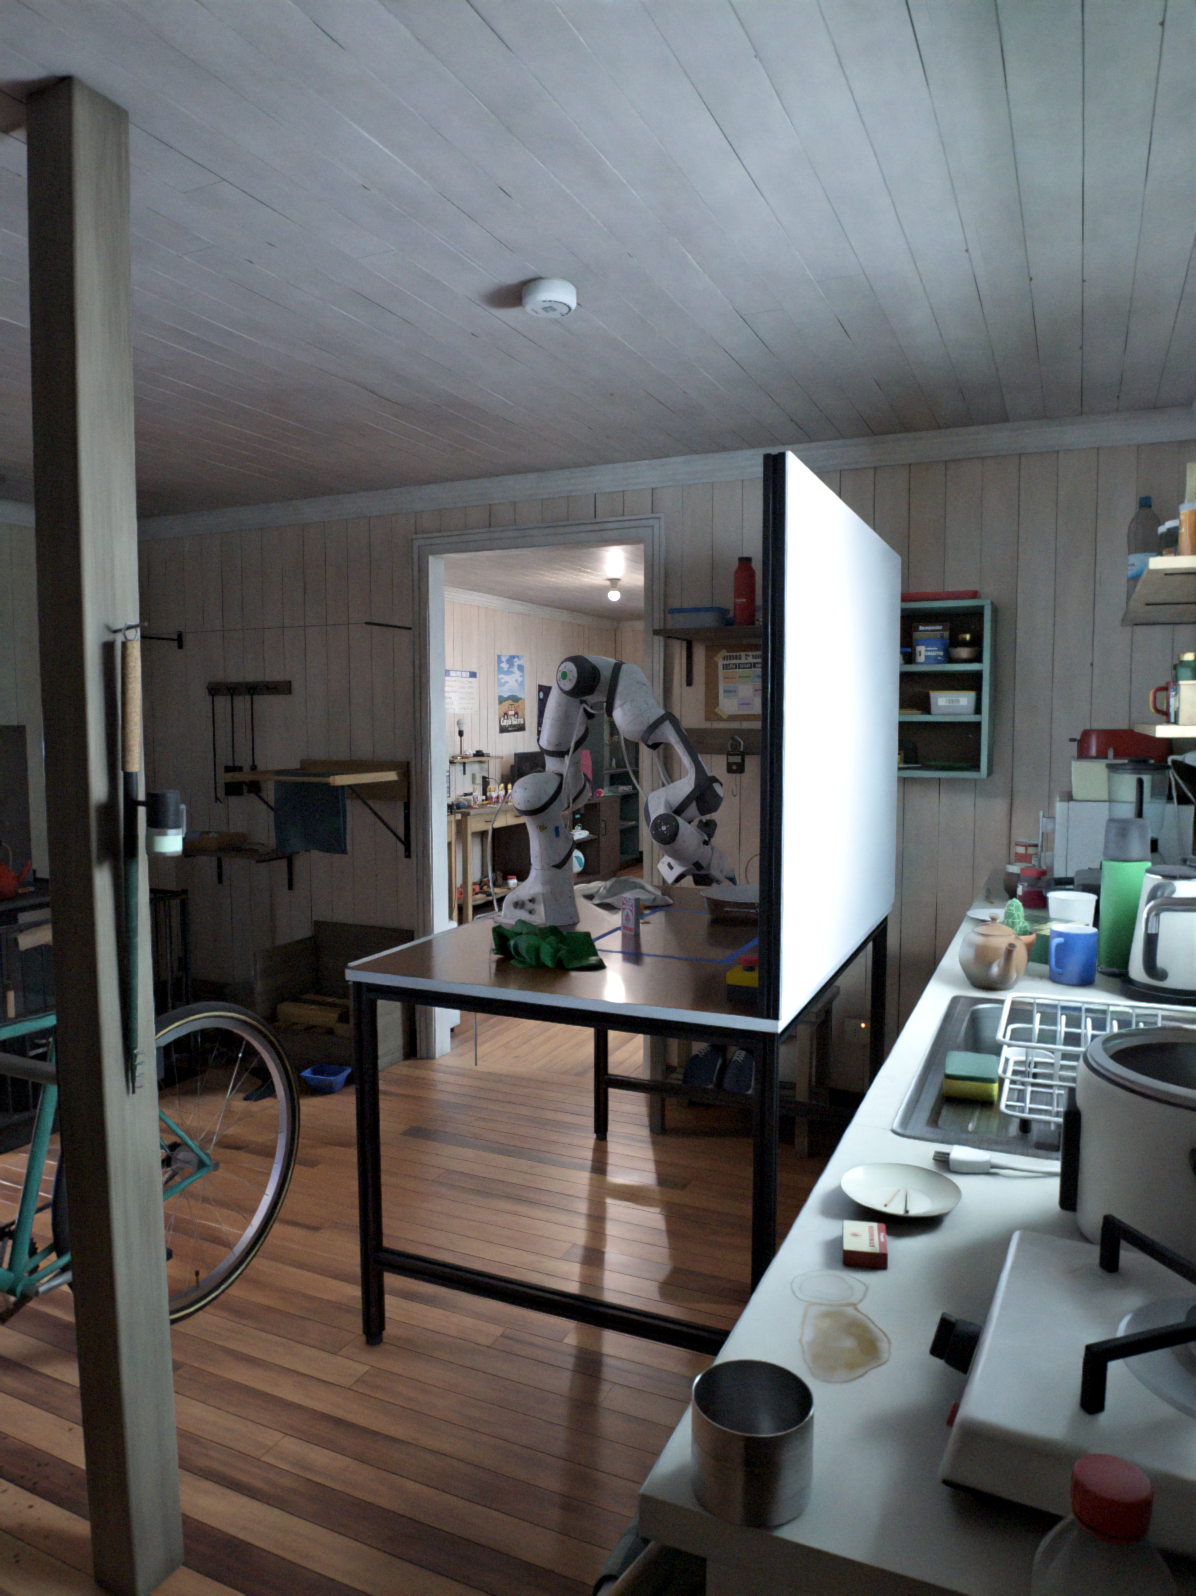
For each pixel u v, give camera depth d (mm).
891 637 2805
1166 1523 557
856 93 1455
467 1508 1793
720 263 2024
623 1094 3820
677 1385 2137
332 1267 2603
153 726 4735
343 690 4276
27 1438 1953
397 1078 3988
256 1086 3894
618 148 1605
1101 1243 774
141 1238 1572
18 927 3352
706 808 2361
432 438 3316
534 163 1648
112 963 1512
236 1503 1798
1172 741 3046
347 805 4311
